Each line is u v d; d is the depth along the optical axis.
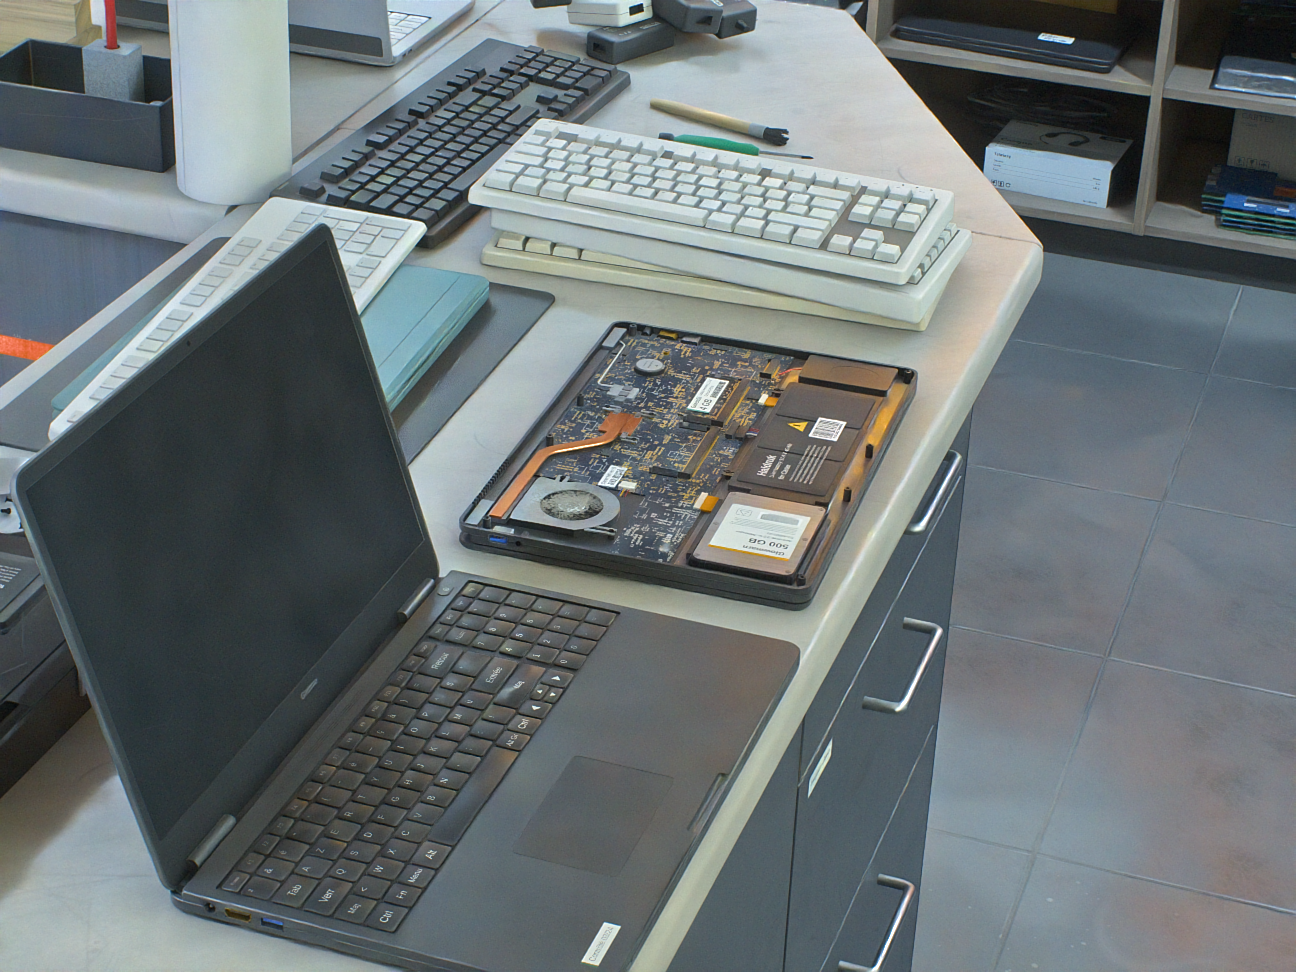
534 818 1.435
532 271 2.123
